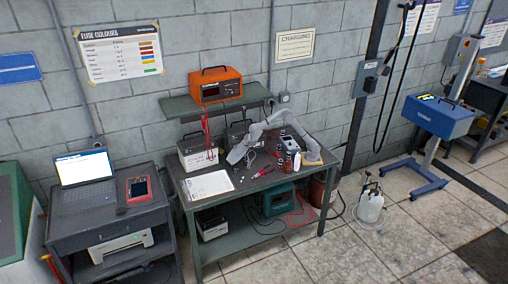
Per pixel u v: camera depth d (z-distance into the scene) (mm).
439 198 3076
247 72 2214
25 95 1695
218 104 1961
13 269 1468
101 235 1670
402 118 3311
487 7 2970
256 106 2073
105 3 1634
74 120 1874
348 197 3088
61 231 1614
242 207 2662
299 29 2213
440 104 2710
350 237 2685
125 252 1894
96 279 1811
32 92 1702
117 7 1667
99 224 1635
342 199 3044
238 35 2041
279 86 2398
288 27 2168
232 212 2628
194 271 2419
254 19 2032
